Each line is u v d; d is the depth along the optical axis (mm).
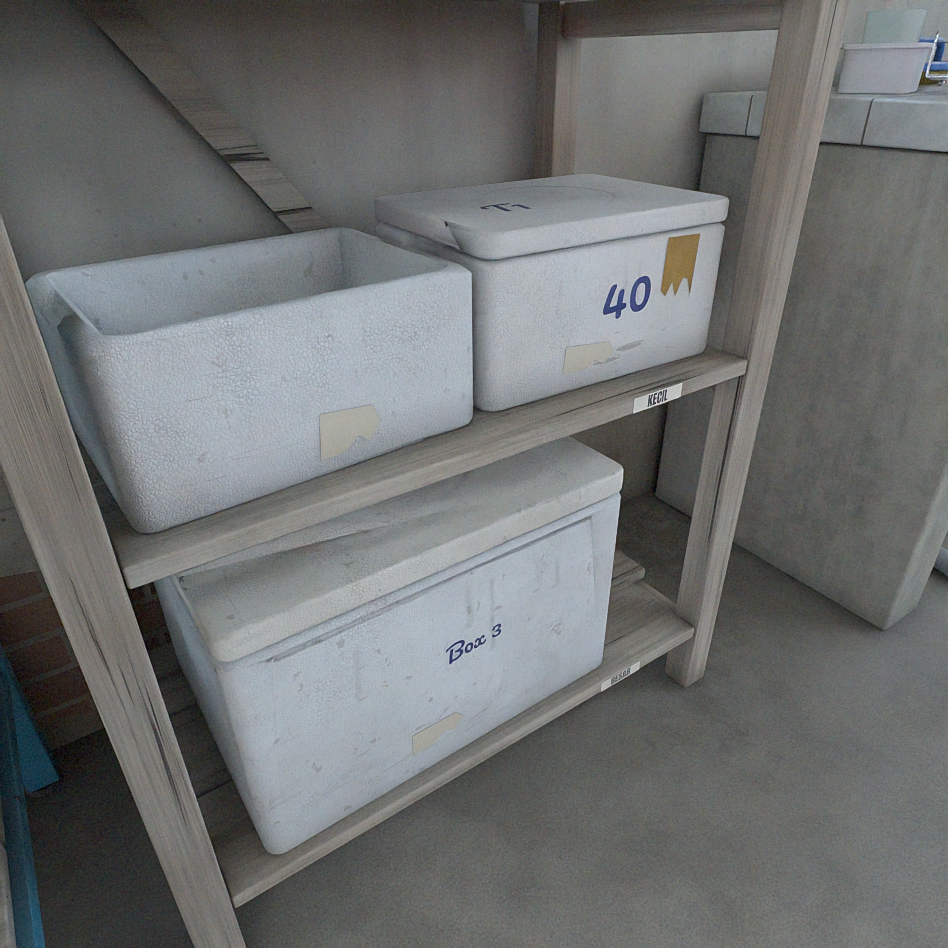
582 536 838
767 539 1382
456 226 666
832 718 1071
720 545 992
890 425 1113
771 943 801
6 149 724
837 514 1237
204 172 837
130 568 511
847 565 1250
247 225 889
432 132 975
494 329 676
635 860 886
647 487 1629
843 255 1097
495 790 973
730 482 935
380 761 792
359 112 908
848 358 1138
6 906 608
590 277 710
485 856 893
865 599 1240
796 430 1257
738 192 1215
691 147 1259
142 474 517
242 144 827
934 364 1033
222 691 641
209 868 683
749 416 893
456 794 969
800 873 869
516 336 692
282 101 852
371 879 870
